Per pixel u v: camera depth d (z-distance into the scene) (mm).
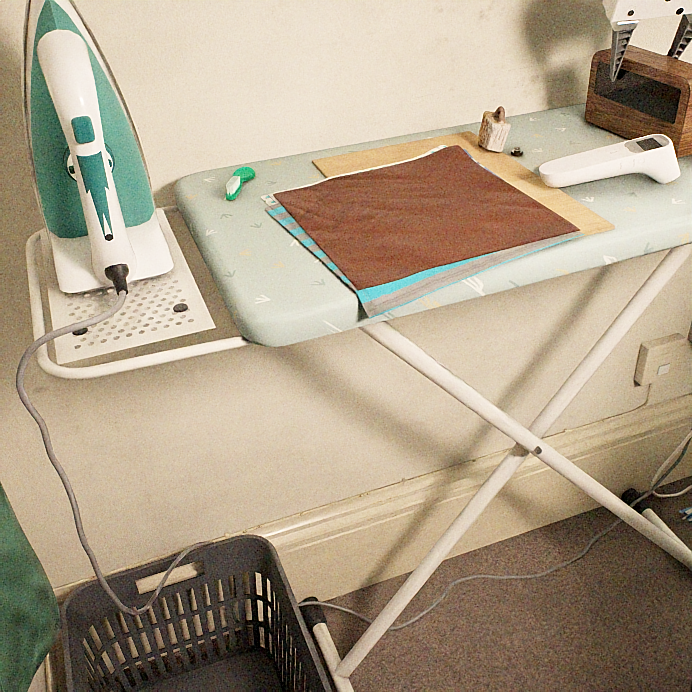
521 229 762
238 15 891
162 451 1178
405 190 848
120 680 1300
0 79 840
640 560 1510
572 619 1410
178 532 1276
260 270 735
